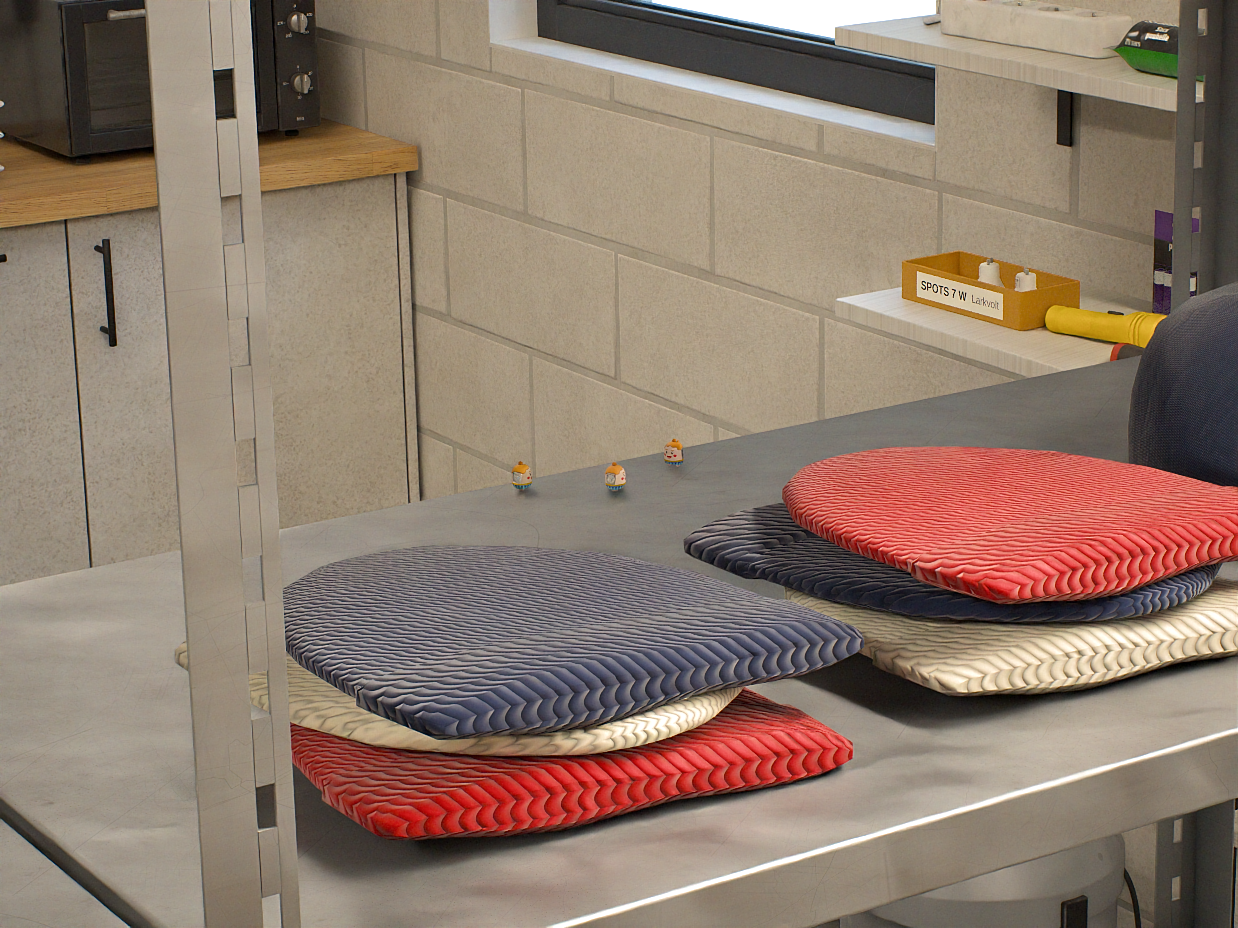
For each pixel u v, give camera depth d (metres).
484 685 1.171
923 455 1.477
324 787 1.201
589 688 1.185
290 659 1.289
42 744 1.314
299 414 5.088
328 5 5.249
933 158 3.930
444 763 1.208
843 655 1.261
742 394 4.389
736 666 1.227
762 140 4.242
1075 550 1.310
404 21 5.036
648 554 1.541
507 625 1.247
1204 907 2.026
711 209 4.377
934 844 1.221
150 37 0.960
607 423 4.713
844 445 1.718
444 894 1.158
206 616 1.016
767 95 4.295
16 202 4.696
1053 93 3.714
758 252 4.294
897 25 3.579
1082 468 1.458
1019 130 3.778
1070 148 3.705
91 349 4.861
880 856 1.207
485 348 4.994
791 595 1.415
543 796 1.192
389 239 5.105
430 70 4.990
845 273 4.131
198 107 0.974
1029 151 3.769
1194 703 1.330
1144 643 1.344
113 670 1.398
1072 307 3.538
